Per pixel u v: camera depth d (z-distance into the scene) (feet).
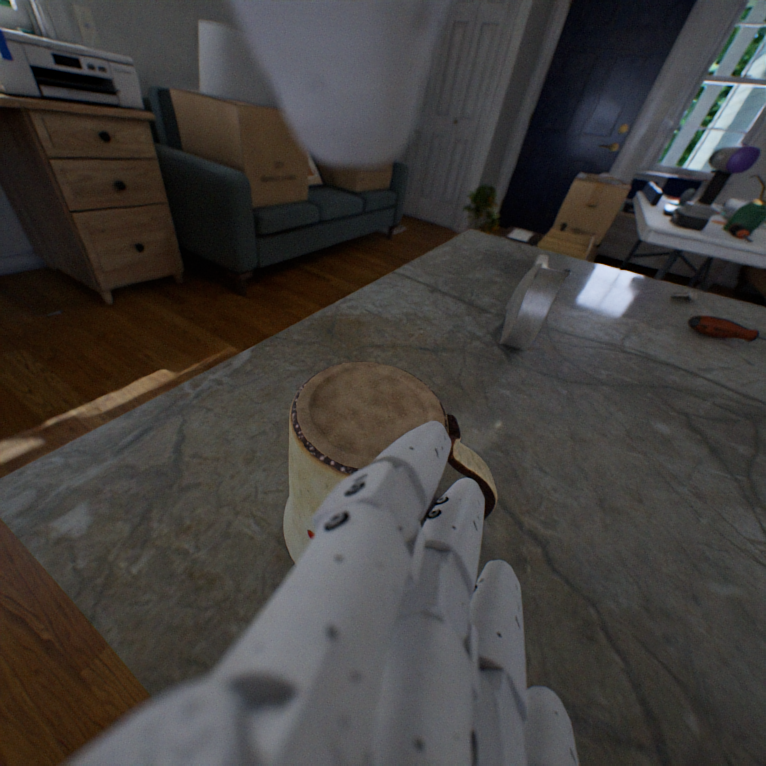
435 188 11.759
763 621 0.648
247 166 5.298
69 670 2.143
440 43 9.944
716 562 0.726
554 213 12.237
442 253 2.144
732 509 0.843
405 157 11.860
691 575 0.695
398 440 0.247
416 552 0.170
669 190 10.166
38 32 4.985
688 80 9.386
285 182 6.041
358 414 0.489
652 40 9.439
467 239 2.489
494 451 0.875
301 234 6.576
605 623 0.602
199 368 4.424
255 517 0.654
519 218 12.861
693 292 1.987
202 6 6.360
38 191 4.539
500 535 0.697
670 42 9.303
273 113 5.325
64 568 0.555
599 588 0.646
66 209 4.421
